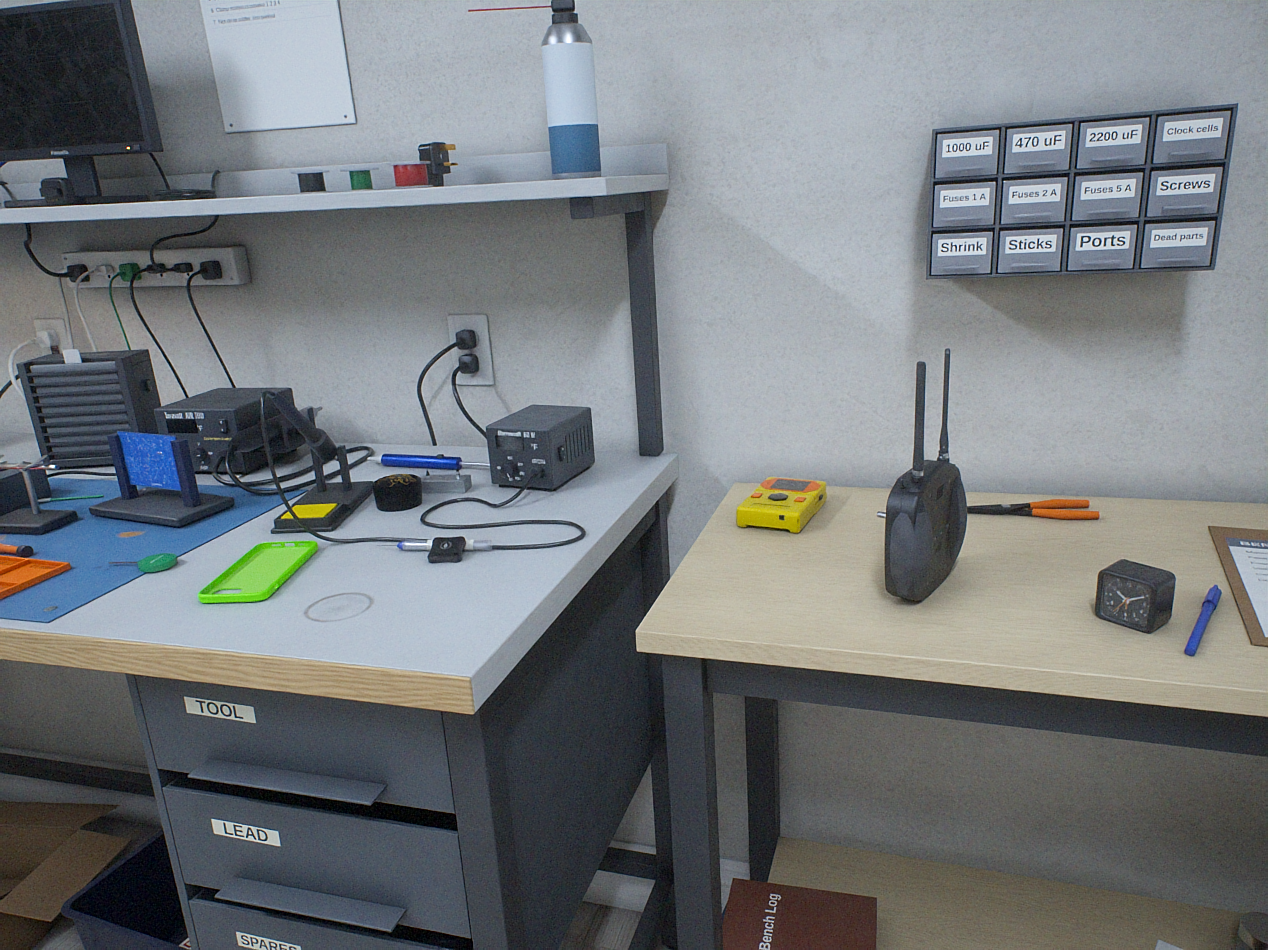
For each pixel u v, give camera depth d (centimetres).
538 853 108.8
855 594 102.8
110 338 172.4
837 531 120.8
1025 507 123.1
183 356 168.8
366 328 155.9
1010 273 110.6
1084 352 124.5
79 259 164.4
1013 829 148.9
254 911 106.2
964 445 132.8
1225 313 118.5
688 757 102.8
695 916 109.3
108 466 153.0
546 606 95.3
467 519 118.5
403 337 154.3
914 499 94.8
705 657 96.0
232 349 165.2
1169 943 131.3
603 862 165.1
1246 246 115.7
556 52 117.9
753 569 110.8
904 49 119.9
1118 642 89.7
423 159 130.6
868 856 149.9
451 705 81.4
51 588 104.4
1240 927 127.5
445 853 94.3
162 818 105.7
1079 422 127.4
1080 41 114.2
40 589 104.3
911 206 125.2
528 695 104.2
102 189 159.0
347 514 121.7
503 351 149.7
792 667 97.3
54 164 164.1
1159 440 125.2
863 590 103.6
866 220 127.4
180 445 121.6
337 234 152.1
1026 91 117.4
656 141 132.5
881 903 140.4
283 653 86.5
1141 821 142.3
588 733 123.2
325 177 146.0
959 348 129.0
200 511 123.1
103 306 170.6
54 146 144.6
